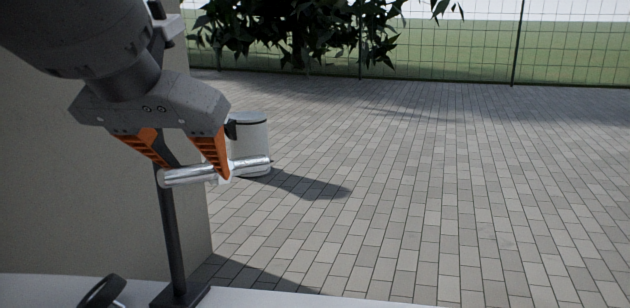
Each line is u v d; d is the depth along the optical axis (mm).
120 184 1555
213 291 691
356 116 5082
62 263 1359
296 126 4575
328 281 2006
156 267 1788
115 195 1537
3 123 1173
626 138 4445
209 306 658
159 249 1796
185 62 1875
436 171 3414
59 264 1350
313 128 4522
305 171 3334
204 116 431
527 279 2071
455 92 6727
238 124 3022
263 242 2322
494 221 2626
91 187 1434
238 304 663
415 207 2778
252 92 6237
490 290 1979
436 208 2773
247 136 3054
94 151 1435
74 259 1398
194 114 429
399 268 2120
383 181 3184
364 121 4869
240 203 2768
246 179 3149
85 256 1436
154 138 507
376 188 3056
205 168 545
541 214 2738
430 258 2213
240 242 2317
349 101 5881
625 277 2118
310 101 5797
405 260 2189
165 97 417
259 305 661
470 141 4226
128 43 368
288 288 1952
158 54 451
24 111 1216
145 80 413
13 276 729
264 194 2908
